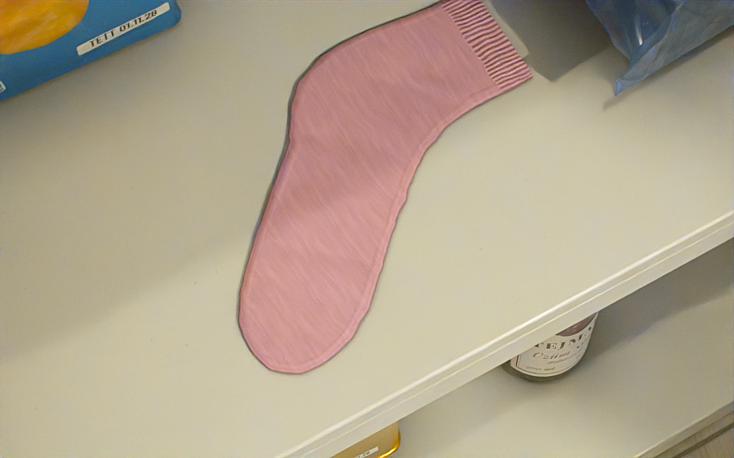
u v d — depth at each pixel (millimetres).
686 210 623
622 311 1010
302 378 584
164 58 645
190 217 613
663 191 627
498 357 614
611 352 997
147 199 615
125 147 625
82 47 624
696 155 635
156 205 614
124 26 628
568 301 604
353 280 601
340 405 580
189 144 627
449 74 644
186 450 570
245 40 650
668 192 627
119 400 578
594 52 655
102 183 618
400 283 604
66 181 617
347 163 622
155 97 636
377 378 586
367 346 591
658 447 978
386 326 595
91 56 635
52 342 587
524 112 641
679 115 643
